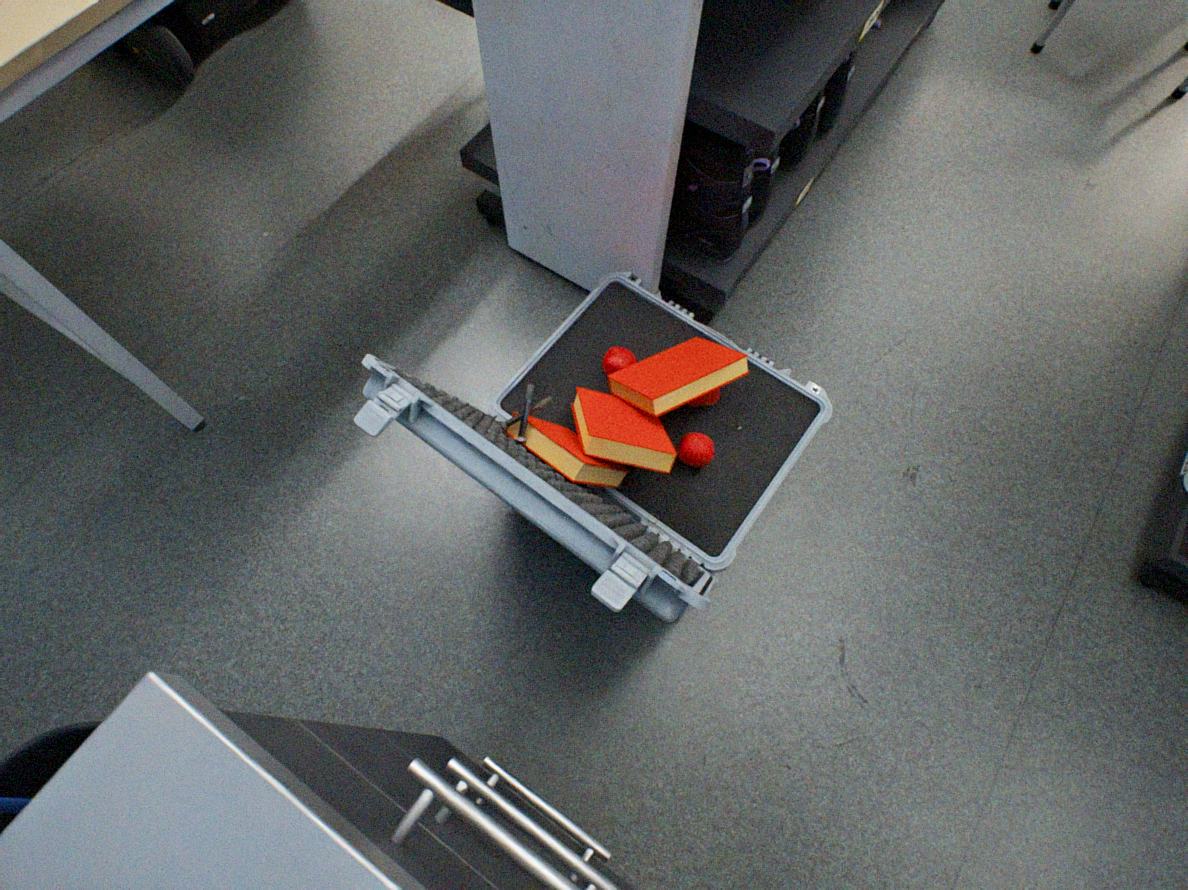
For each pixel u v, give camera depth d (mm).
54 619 1243
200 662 1214
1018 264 1593
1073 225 1643
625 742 1163
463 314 1526
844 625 1246
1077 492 1357
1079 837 1108
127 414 1418
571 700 1190
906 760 1154
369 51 1889
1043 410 1433
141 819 323
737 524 1165
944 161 1728
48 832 320
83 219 1634
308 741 495
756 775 1143
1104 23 1955
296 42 1903
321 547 1302
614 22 945
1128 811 1124
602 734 1168
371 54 1884
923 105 1812
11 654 1218
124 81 1834
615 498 1177
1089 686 1205
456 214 1647
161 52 1694
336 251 1598
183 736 338
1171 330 1518
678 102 996
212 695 1191
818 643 1233
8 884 312
